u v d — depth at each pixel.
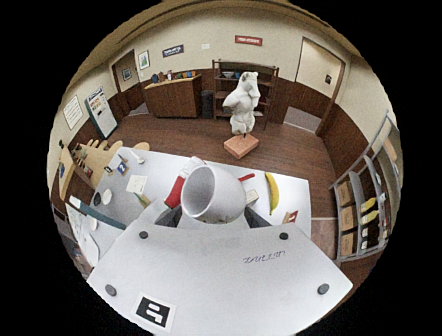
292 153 1.742
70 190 0.169
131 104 2.715
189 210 0.144
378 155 0.439
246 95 1.055
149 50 1.073
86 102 0.845
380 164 0.400
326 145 1.898
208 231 0.065
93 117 1.303
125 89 2.241
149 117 2.414
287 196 0.438
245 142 1.675
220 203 0.117
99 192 0.397
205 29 0.844
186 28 0.783
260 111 2.129
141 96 2.895
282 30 0.611
